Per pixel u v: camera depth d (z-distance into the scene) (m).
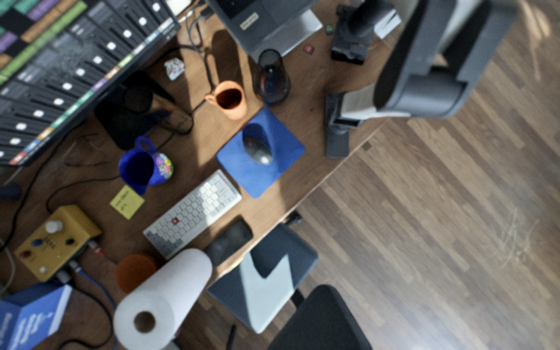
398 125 1.391
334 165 0.639
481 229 1.382
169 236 0.608
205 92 0.641
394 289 1.373
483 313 1.373
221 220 0.635
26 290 0.547
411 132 1.390
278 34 0.639
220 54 0.643
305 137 0.640
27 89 0.387
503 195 1.386
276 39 0.638
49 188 0.634
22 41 0.332
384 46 0.645
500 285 1.376
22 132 0.441
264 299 0.904
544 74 1.400
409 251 1.378
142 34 0.463
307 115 0.641
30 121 0.435
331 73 0.643
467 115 1.394
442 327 1.371
